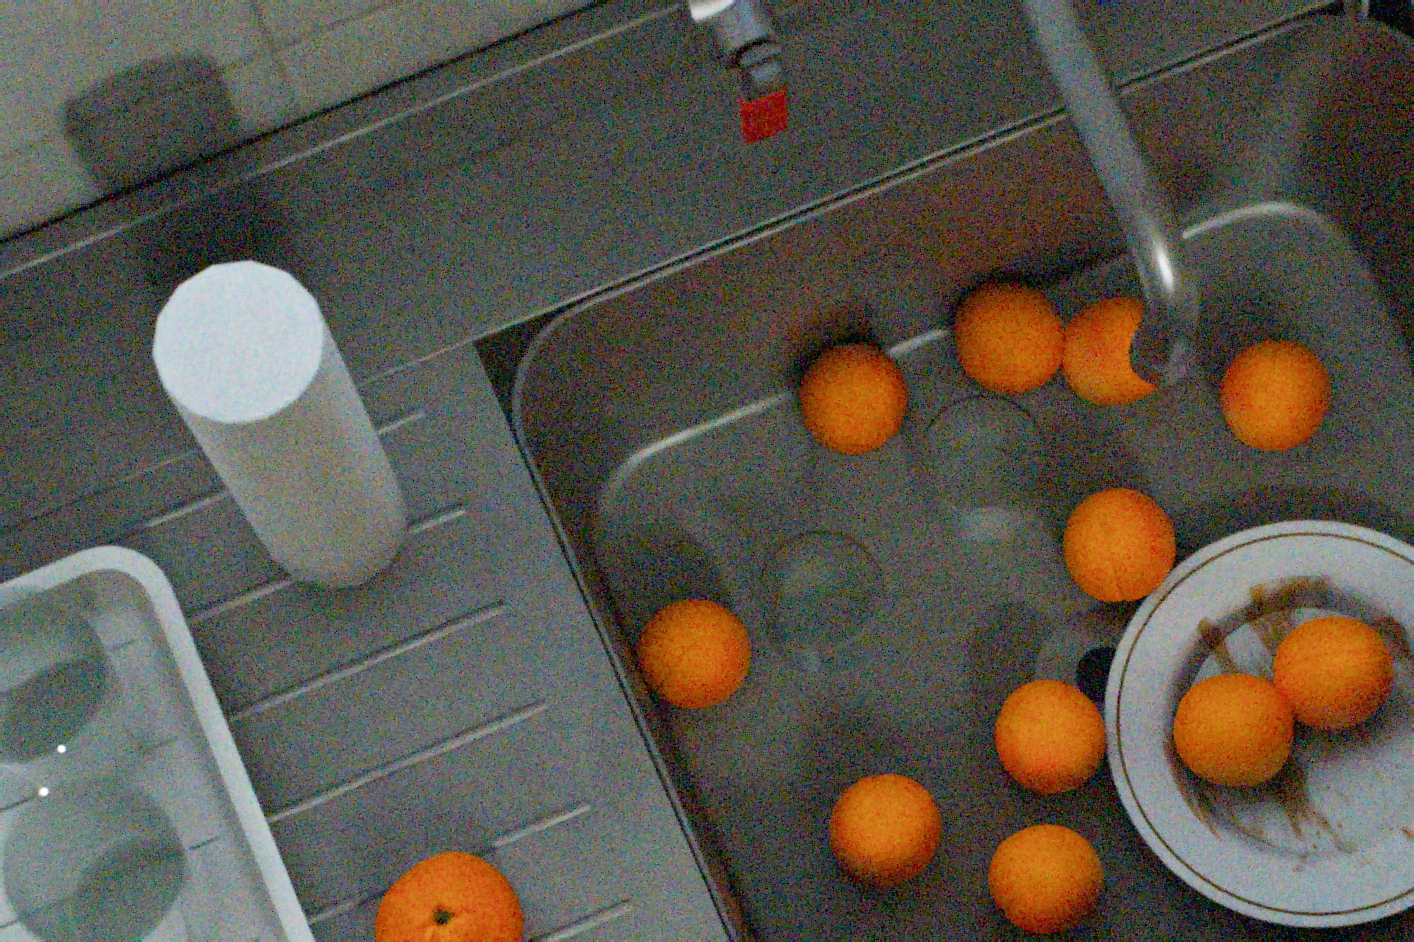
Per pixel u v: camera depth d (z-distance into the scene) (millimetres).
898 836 1607
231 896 1463
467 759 1474
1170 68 1527
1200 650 1663
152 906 1462
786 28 1524
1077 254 1684
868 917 1653
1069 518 1684
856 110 1522
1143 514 1633
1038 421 1692
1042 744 1613
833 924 1652
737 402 1687
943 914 1653
